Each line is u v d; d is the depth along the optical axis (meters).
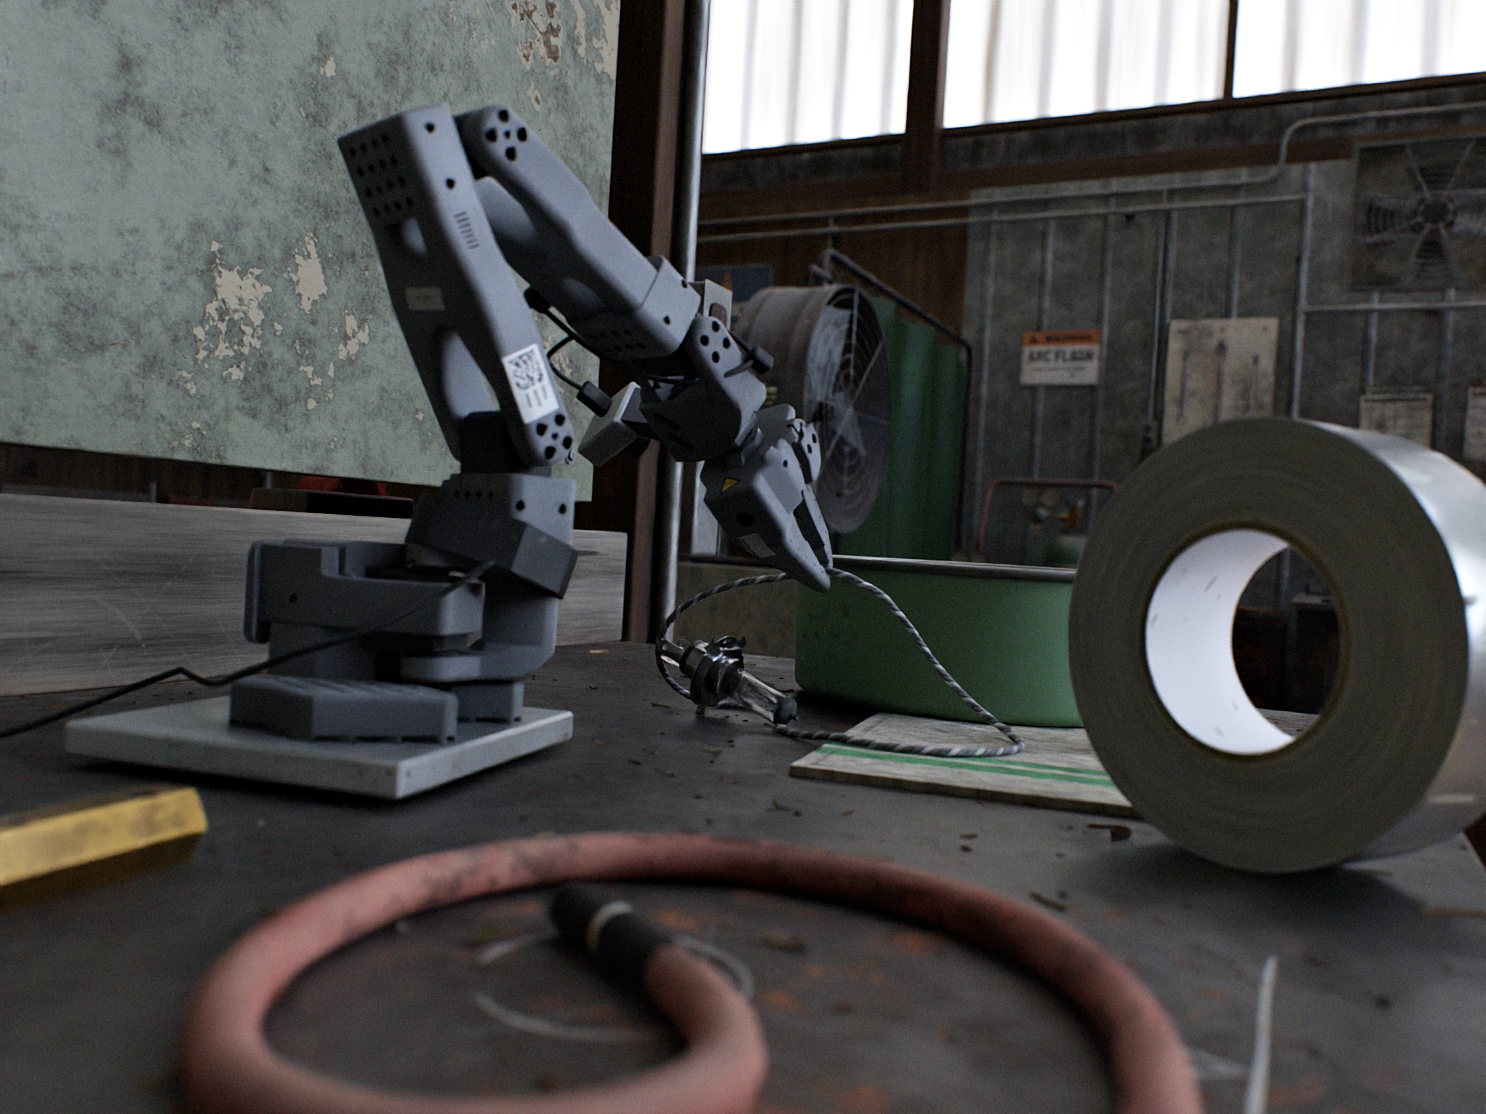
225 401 0.703
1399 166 4.280
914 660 0.665
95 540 0.610
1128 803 0.461
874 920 0.310
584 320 0.530
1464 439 3.987
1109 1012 0.230
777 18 5.373
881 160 5.140
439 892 0.294
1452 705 0.329
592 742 0.548
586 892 0.278
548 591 0.487
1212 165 4.503
